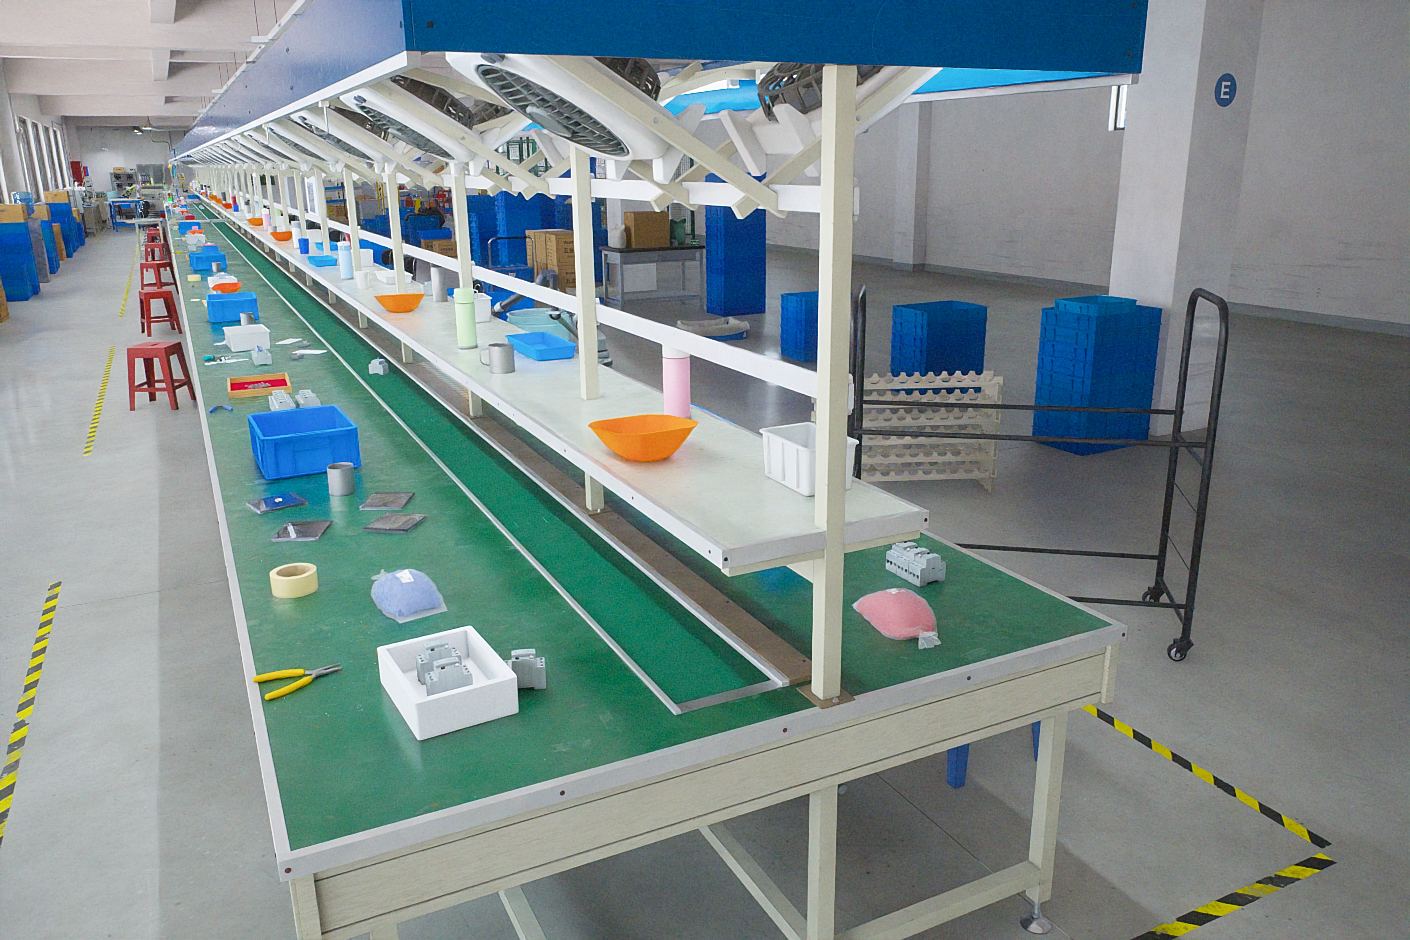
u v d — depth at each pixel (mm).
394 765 1782
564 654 2174
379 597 2426
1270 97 11030
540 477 3356
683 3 1511
